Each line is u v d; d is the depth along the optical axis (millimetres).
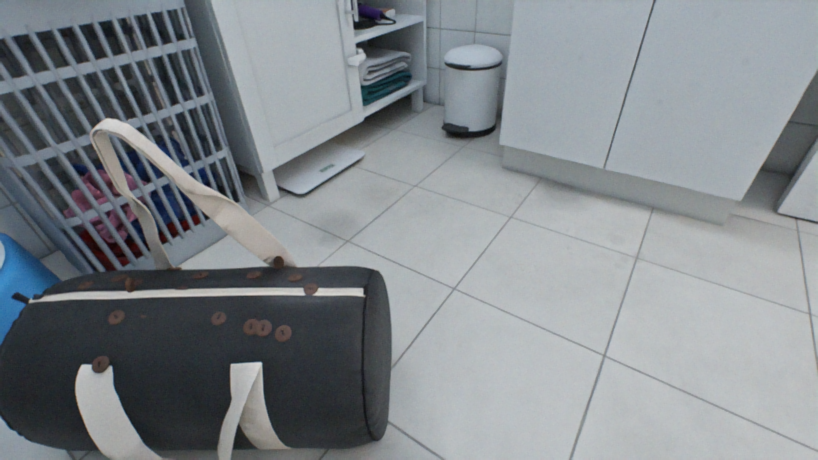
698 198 963
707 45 764
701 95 811
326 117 1163
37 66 814
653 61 826
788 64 714
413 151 1349
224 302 494
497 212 1045
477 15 1397
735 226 962
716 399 621
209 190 468
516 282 839
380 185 1178
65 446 514
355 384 463
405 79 1505
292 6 951
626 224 984
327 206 1098
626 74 867
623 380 652
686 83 814
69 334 480
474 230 987
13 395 469
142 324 483
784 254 877
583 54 894
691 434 581
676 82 823
